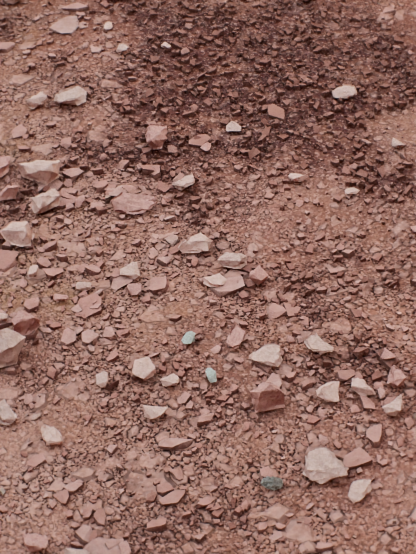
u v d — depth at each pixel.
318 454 1.204
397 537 1.145
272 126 1.623
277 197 1.516
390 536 1.146
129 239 1.471
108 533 1.163
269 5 1.851
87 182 1.554
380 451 1.223
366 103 1.658
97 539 1.153
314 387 1.289
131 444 1.242
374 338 1.335
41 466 1.221
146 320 1.368
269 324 1.357
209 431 1.248
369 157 1.572
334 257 1.430
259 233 1.469
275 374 1.296
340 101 1.657
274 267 1.421
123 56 1.764
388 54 1.740
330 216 1.489
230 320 1.365
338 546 1.140
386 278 1.403
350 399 1.275
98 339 1.352
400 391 1.280
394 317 1.358
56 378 1.312
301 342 1.335
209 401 1.276
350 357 1.318
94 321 1.372
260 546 1.145
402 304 1.371
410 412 1.258
